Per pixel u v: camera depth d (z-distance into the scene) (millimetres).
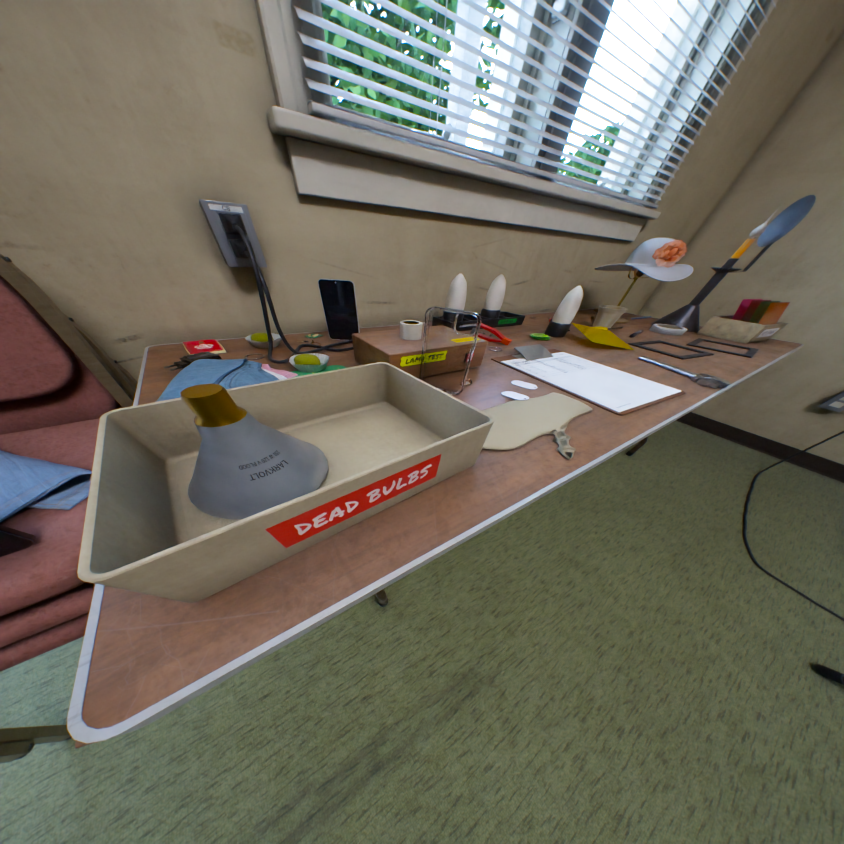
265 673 623
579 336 845
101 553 131
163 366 484
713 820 491
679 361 683
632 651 698
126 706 137
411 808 484
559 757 543
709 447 1510
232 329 631
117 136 385
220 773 504
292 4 372
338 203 563
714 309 1411
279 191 507
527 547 930
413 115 499
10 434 420
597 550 935
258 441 210
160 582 138
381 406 400
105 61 345
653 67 645
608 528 1015
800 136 1038
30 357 401
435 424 330
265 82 414
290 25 383
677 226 1222
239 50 385
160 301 534
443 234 718
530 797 501
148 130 394
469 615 746
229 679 612
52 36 319
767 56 823
